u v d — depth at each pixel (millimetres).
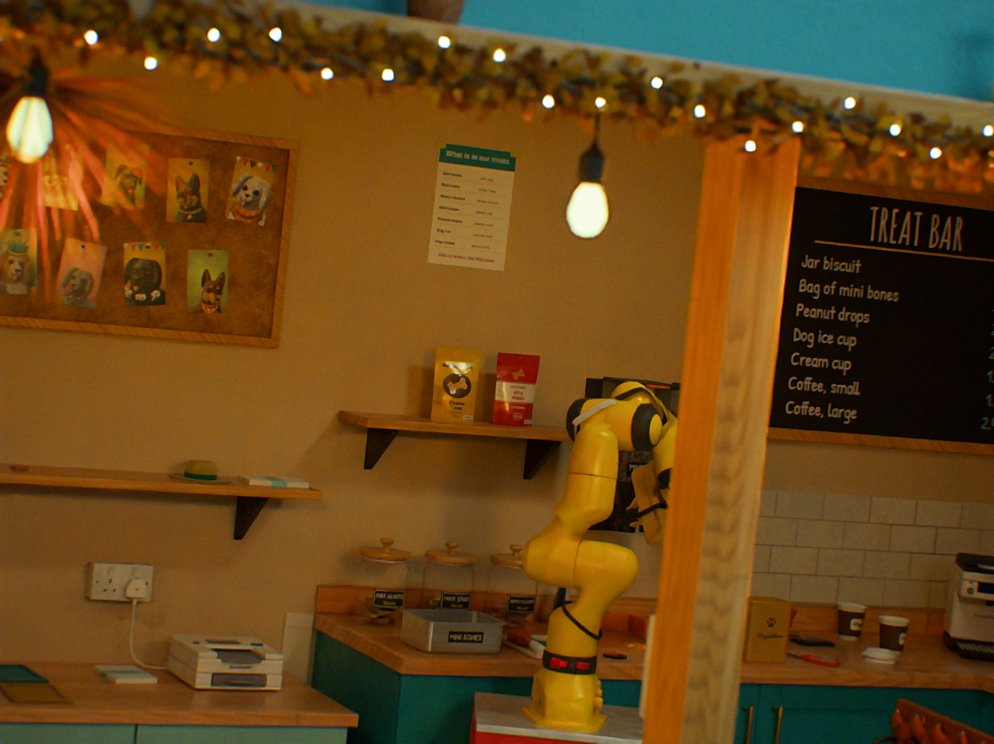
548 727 5299
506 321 6305
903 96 3296
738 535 3460
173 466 5971
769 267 3443
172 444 5966
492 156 6247
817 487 6735
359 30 2943
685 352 3517
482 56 3006
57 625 5887
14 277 5758
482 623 5759
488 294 6278
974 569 6539
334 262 6097
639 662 5905
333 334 6113
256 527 6073
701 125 3147
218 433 6011
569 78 3071
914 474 6863
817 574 6751
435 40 2972
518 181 6285
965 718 6330
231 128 5958
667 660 3498
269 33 2898
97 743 5417
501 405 6204
